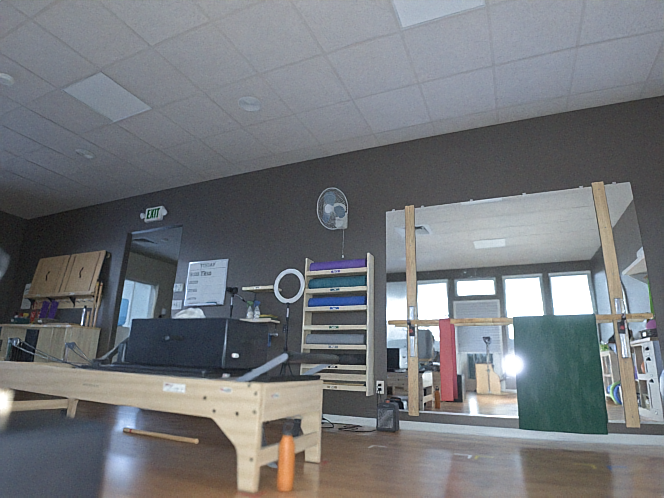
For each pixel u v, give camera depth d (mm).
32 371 2488
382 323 3816
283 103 3675
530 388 3015
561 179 3483
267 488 1732
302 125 4022
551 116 3664
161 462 2069
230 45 2994
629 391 2860
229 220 4967
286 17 2730
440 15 2664
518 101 3520
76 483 713
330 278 4015
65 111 3841
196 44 2987
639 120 3332
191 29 2839
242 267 4687
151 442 2542
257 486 1687
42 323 5440
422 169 4070
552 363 2996
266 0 2591
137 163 4894
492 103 3567
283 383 1958
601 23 2637
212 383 1885
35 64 3186
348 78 3326
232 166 4925
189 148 4517
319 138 4250
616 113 3427
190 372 1995
